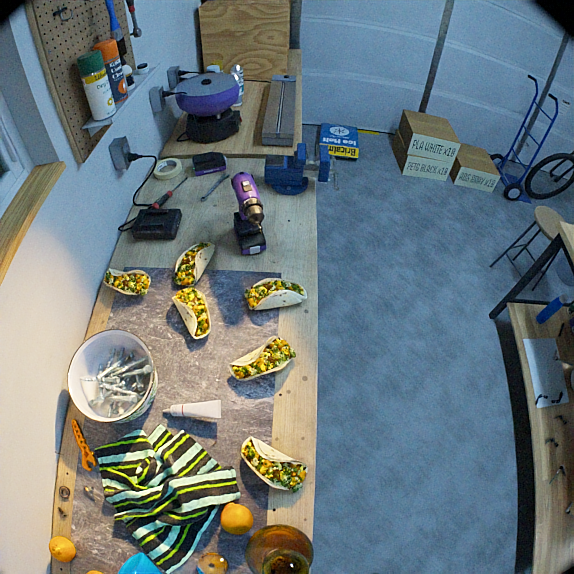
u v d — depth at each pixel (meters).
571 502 1.141
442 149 2.392
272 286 0.936
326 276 2.110
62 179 0.725
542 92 2.166
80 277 0.879
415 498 1.448
